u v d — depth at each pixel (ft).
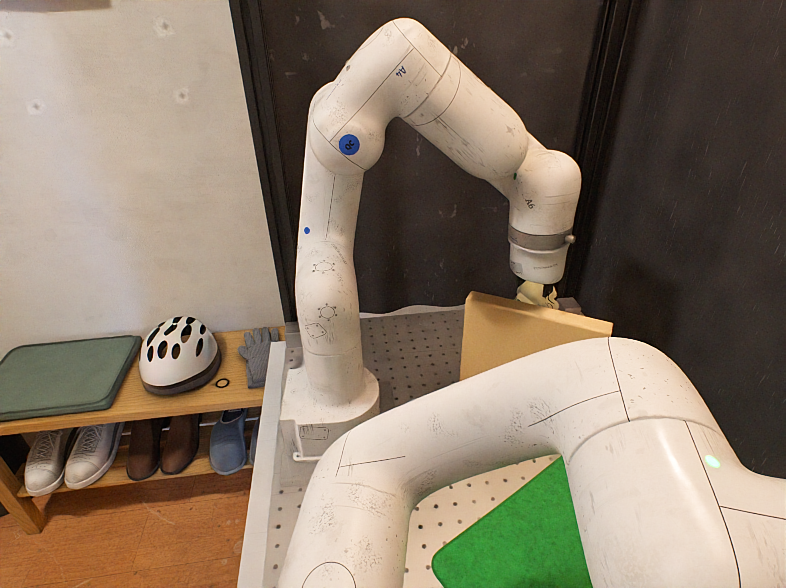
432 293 3.335
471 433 1.040
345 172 1.600
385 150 2.734
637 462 0.690
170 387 3.857
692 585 0.558
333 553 0.931
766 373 1.840
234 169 3.949
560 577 1.815
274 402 2.638
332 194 2.056
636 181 2.543
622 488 0.677
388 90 1.473
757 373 1.877
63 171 3.769
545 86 2.640
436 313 3.317
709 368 2.081
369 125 1.521
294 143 2.656
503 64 2.584
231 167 3.936
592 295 3.134
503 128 1.581
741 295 1.884
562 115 2.752
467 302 2.282
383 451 1.106
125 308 4.502
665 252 2.397
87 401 3.827
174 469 4.374
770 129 1.726
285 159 2.686
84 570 4.241
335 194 2.058
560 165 1.718
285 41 2.390
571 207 1.791
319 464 1.165
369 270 3.131
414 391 2.678
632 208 2.590
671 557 0.581
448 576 1.826
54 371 4.143
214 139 3.800
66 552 4.381
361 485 1.061
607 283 2.899
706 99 2.051
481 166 1.650
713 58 1.992
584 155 2.712
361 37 2.386
